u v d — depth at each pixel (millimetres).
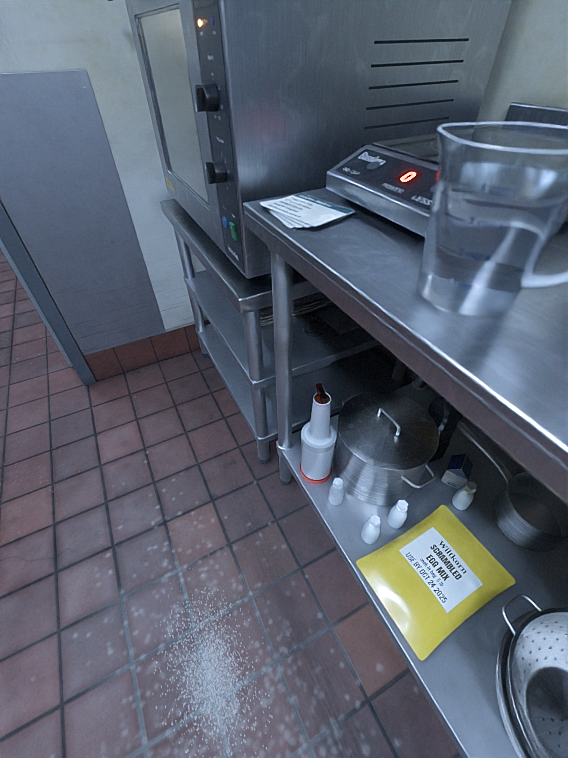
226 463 1275
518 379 290
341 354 1072
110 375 1608
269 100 575
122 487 1213
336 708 806
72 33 930
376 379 1347
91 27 939
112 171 1149
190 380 1589
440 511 877
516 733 602
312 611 942
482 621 737
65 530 1109
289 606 952
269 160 632
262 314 1176
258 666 862
